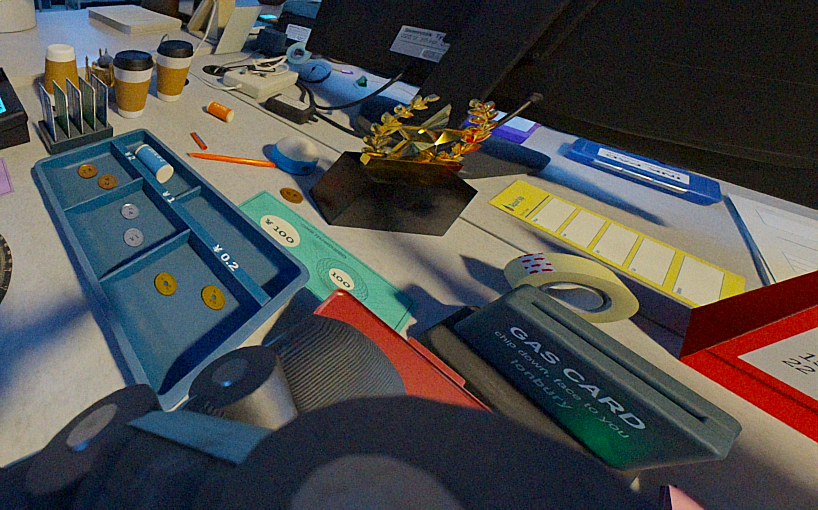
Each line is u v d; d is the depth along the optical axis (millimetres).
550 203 341
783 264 277
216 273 245
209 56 768
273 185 350
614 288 203
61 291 233
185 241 268
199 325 212
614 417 149
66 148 376
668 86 267
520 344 176
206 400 59
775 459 168
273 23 981
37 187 330
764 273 270
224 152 403
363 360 60
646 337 221
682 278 264
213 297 230
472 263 270
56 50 430
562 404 164
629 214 332
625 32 277
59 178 332
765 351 185
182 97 548
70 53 438
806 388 176
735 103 249
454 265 267
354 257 269
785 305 205
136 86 426
